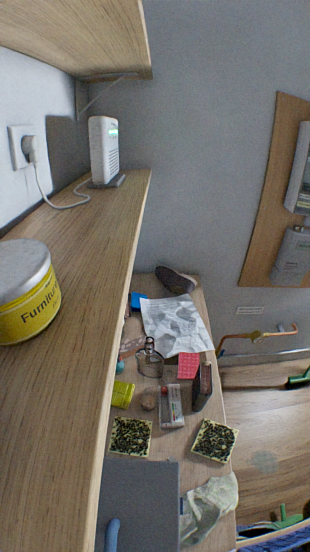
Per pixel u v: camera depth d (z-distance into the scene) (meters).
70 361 0.140
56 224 0.327
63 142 0.477
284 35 0.379
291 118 0.573
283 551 0.194
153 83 0.559
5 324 0.131
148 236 0.917
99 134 0.407
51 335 0.157
